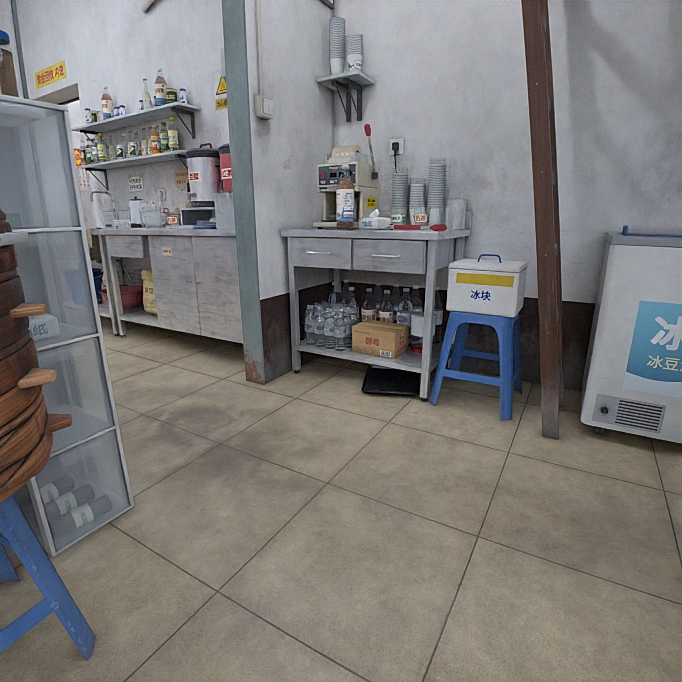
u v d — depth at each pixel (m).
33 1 3.619
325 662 0.810
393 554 1.085
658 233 1.776
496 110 1.982
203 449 1.589
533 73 1.374
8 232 0.623
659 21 1.588
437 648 0.836
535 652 0.820
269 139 1.978
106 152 3.463
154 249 2.629
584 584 0.977
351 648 0.839
